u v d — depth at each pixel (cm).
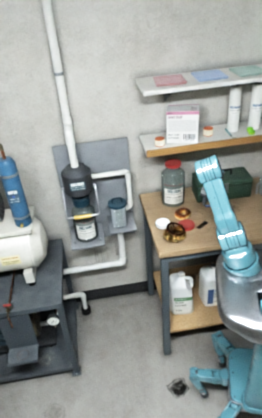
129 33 189.6
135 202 247.9
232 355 215.3
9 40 183.4
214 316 244.5
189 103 214.9
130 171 234.1
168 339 239.9
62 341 254.4
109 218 245.9
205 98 214.7
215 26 193.5
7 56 187.4
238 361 212.0
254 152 239.7
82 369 245.2
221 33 195.9
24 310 203.4
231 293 155.6
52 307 205.3
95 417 219.1
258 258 163.2
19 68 191.4
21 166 221.8
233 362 211.7
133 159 229.7
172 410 219.2
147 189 243.5
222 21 192.6
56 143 216.8
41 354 247.4
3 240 198.8
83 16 182.3
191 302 241.1
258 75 190.4
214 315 245.1
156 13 186.2
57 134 213.8
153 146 207.5
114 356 251.2
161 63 200.2
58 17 180.9
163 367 242.0
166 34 192.4
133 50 194.5
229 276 163.3
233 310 148.8
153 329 266.4
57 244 247.2
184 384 231.5
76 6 179.4
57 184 231.9
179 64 201.8
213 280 237.8
